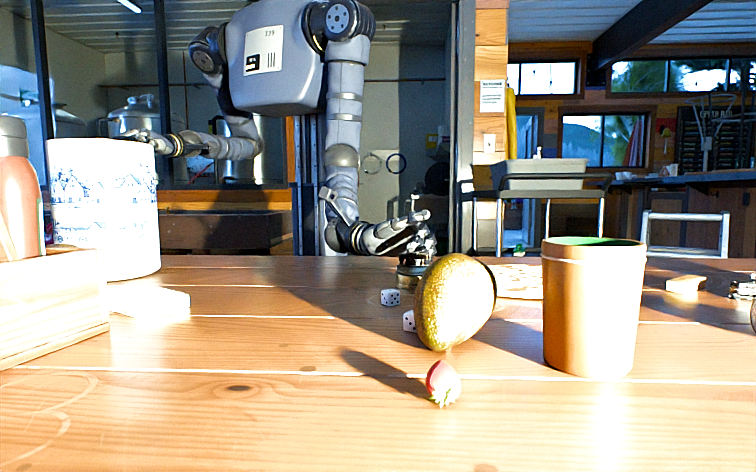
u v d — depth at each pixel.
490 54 2.755
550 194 1.963
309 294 0.602
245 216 2.256
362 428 0.259
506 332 0.436
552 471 0.219
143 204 0.716
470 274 0.381
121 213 0.685
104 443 0.245
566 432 0.254
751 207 3.874
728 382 0.321
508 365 0.353
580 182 2.044
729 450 0.236
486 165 2.832
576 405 0.286
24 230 0.397
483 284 0.381
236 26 1.162
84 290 0.417
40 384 0.322
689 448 0.238
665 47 6.657
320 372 0.341
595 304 0.317
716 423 0.264
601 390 0.308
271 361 0.363
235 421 0.268
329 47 1.032
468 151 2.821
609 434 0.252
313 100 1.121
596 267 0.313
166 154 1.116
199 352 0.385
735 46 6.591
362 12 1.007
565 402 0.290
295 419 0.270
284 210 2.890
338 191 0.945
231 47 1.161
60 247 0.444
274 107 1.151
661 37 6.362
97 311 0.432
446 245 4.972
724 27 5.929
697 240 4.616
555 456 0.231
